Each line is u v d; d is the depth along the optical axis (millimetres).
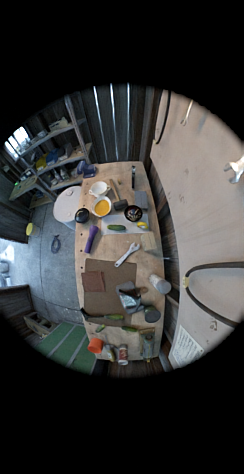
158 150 401
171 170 341
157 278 450
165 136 279
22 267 1363
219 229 156
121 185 740
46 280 1321
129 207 605
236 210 98
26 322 590
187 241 306
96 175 786
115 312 489
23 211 1443
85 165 706
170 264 647
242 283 65
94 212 639
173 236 601
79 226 655
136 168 799
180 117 126
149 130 444
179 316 277
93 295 524
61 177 1172
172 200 393
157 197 831
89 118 572
